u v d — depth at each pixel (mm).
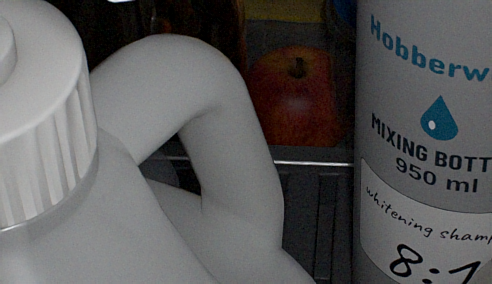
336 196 634
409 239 506
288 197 633
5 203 264
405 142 473
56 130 261
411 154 475
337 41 747
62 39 270
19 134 254
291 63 859
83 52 270
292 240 616
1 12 276
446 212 487
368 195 512
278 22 978
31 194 266
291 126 842
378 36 453
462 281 513
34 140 257
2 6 277
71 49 268
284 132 845
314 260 614
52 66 265
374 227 519
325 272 620
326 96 843
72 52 267
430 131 462
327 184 648
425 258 508
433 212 489
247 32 971
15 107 258
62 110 260
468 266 506
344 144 898
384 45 452
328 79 846
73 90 263
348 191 635
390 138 478
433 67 442
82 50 269
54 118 259
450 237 496
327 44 962
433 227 495
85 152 275
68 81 262
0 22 264
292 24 976
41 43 269
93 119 280
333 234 620
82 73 266
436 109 454
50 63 265
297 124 841
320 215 654
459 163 469
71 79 262
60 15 275
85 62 269
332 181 647
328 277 618
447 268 508
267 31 972
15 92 260
